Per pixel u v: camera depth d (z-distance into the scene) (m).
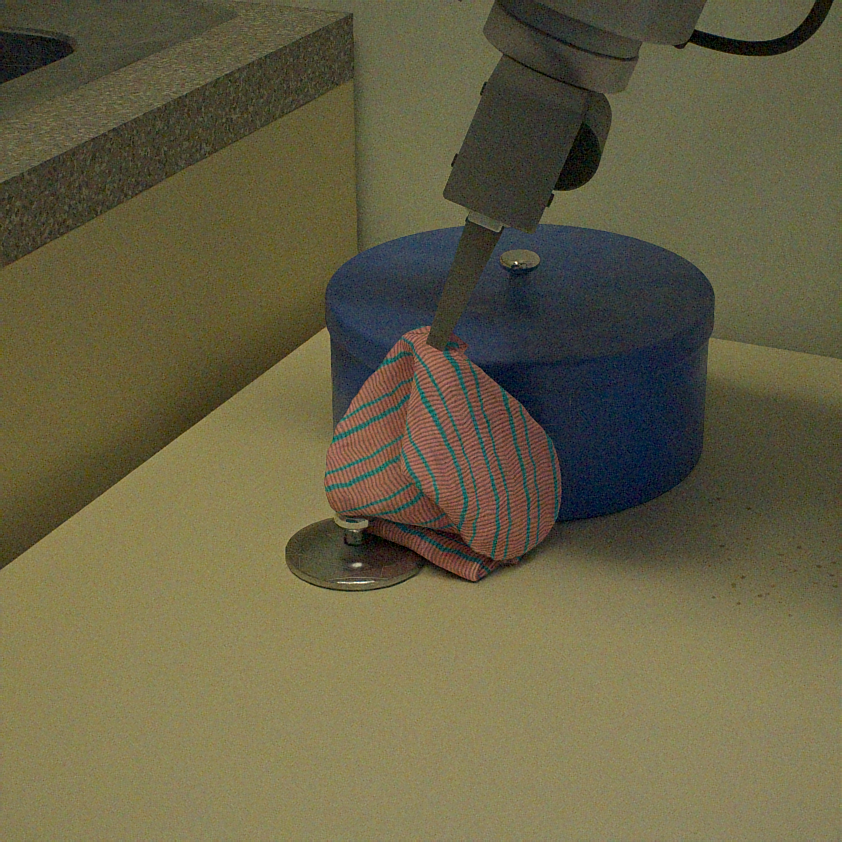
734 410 1.094
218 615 0.899
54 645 0.877
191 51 1.138
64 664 0.863
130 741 0.809
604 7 0.786
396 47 1.229
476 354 0.945
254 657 0.867
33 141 0.983
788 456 1.042
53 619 0.897
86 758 0.798
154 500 1.002
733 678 0.848
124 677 0.853
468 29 1.203
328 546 0.940
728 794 0.773
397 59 1.232
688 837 0.748
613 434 0.964
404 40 1.225
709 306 1.000
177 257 1.081
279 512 0.990
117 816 0.763
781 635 0.880
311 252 1.225
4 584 0.926
